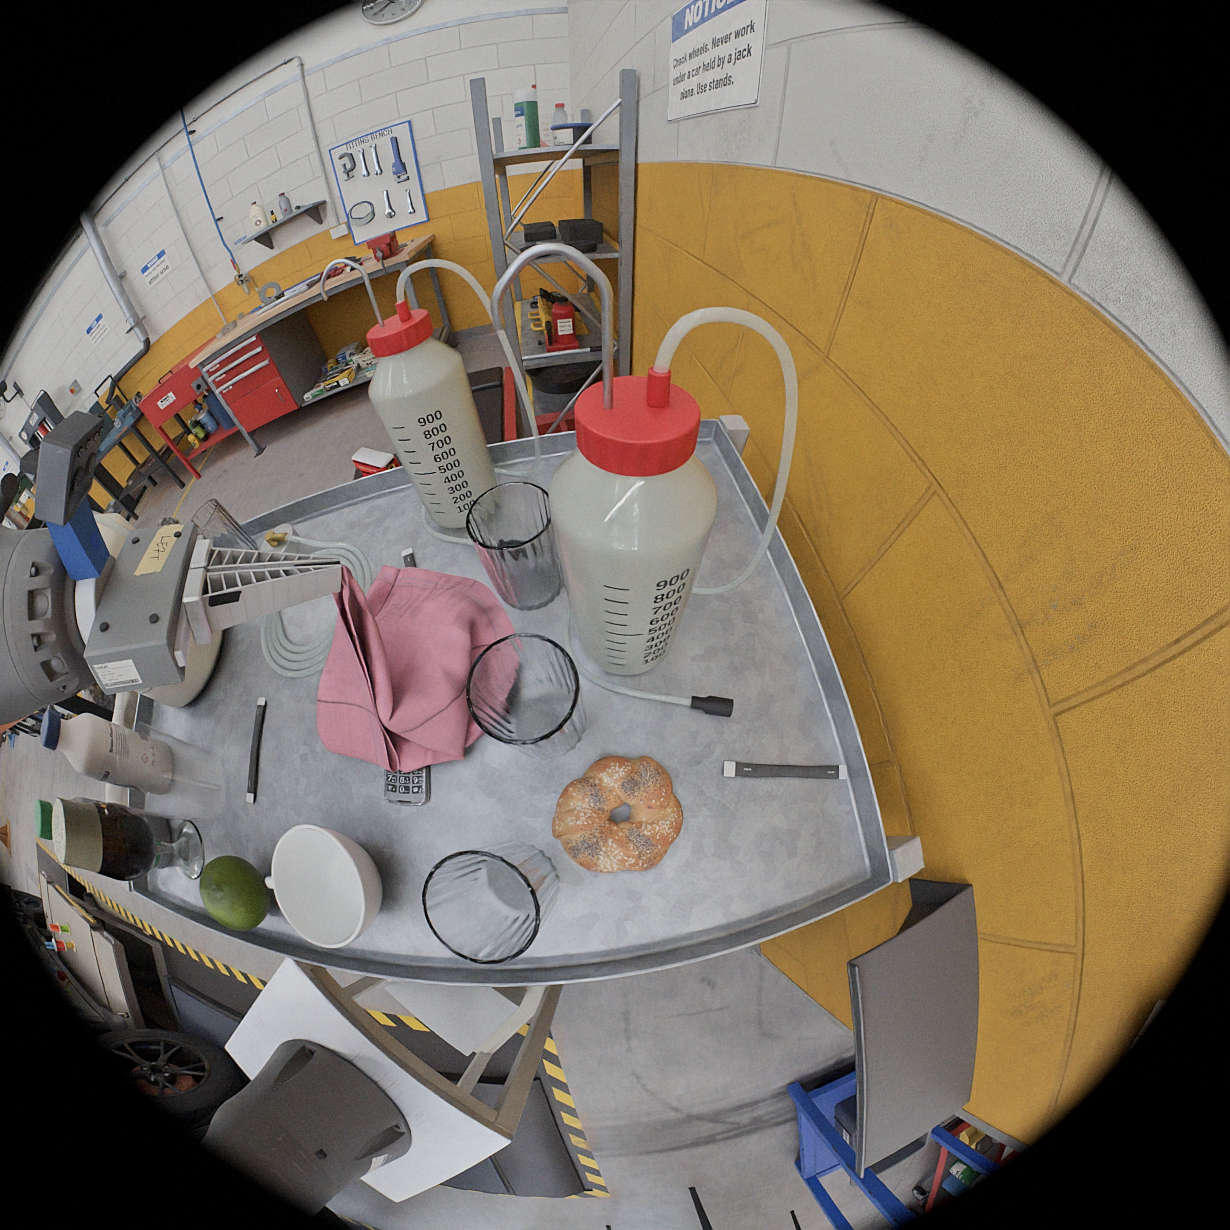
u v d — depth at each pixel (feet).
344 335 6.365
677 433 0.442
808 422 1.311
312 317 5.582
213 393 4.820
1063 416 0.362
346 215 3.812
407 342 0.699
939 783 0.882
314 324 5.760
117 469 5.257
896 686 1.096
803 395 1.284
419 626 0.994
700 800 0.907
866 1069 0.420
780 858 0.829
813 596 1.564
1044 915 0.383
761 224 1.043
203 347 4.021
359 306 5.885
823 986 1.439
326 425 6.339
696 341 2.112
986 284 0.390
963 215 0.322
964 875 0.712
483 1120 0.643
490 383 5.800
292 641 1.089
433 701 0.848
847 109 0.328
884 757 1.168
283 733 0.945
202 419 5.424
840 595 1.367
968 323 0.497
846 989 1.214
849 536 1.245
